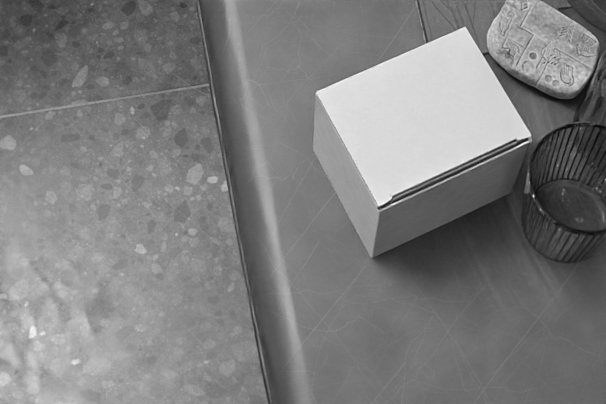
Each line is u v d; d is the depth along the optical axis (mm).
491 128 989
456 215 1056
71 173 1549
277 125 1094
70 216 1526
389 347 1018
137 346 1464
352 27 1135
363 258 1048
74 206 1531
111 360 1455
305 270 1042
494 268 1049
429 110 994
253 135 1091
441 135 985
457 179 984
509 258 1053
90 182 1545
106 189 1543
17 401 1428
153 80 1605
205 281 1501
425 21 1137
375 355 1015
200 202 1542
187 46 1627
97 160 1558
